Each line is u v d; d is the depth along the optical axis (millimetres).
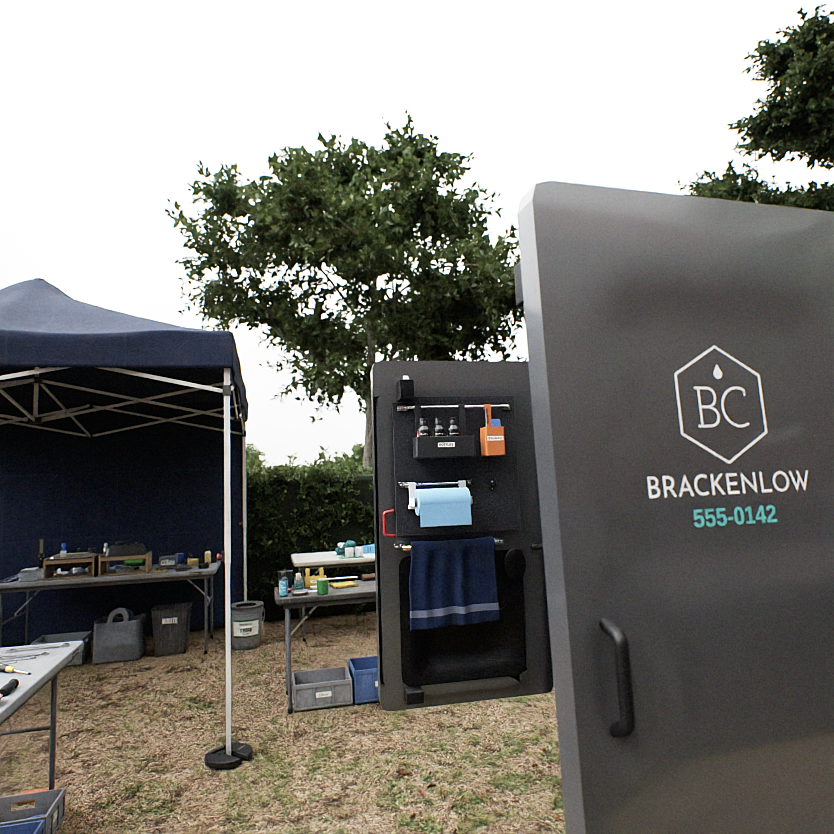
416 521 2469
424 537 2508
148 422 6143
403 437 2498
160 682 4594
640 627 954
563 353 994
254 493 6589
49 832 2529
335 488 6804
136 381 5660
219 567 6157
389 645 2448
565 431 973
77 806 2790
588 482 969
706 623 988
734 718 974
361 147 17540
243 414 6334
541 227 1021
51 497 5855
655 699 942
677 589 985
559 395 980
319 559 5804
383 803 2722
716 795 951
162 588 5999
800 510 1088
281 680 4542
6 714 2017
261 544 6546
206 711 3969
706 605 993
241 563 6218
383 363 2548
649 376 1045
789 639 1027
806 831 989
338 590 4094
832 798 1012
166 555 6040
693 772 940
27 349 3198
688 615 981
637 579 971
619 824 894
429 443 2400
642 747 923
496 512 2543
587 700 911
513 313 17079
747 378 1103
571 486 960
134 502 6027
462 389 2587
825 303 1171
